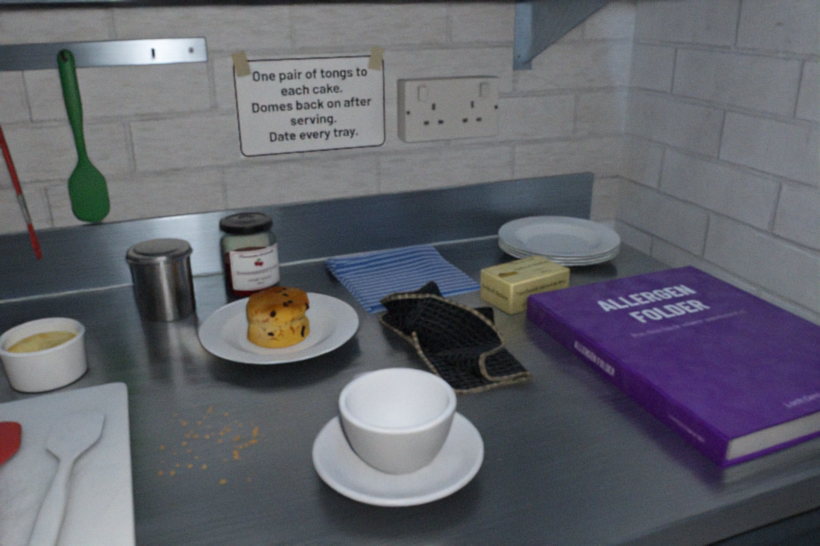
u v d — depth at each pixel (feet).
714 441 1.879
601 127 3.722
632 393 2.188
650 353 2.273
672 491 1.786
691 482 1.818
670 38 3.339
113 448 1.909
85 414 2.048
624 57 3.621
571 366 2.395
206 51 2.866
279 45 3.007
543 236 3.503
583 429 2.047
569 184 3.724
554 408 2.153
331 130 3.208
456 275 3.148
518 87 3.471
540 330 2.653
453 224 3.564
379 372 1.922
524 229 3.519
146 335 2.636
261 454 1.947
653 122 3.541
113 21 2.754
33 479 1.784
